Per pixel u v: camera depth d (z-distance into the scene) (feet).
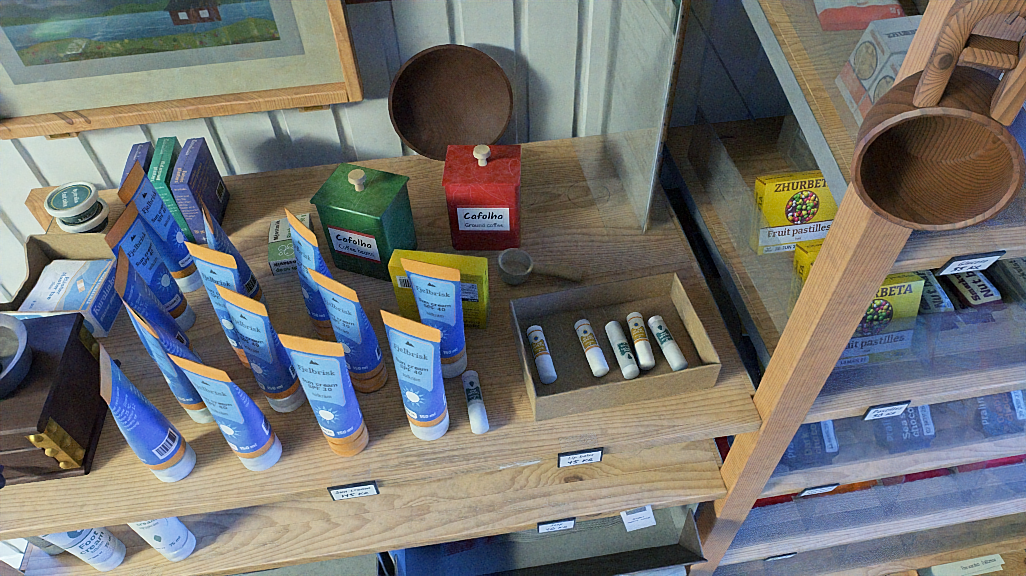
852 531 3.317
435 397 1.992
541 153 3.143
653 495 2.569
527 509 2.543
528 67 3.008
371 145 3.188
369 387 2.257
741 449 2.392
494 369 2.338
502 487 2.604
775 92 3.307
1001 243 1.683
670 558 2.674
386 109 3.056
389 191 2.432
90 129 2.692
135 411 1.823
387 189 2.440
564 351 2.367
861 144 1.183
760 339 2.405
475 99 3.021
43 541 2.368
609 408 2.225
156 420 1.915
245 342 2.005
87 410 2.160
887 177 1.312
